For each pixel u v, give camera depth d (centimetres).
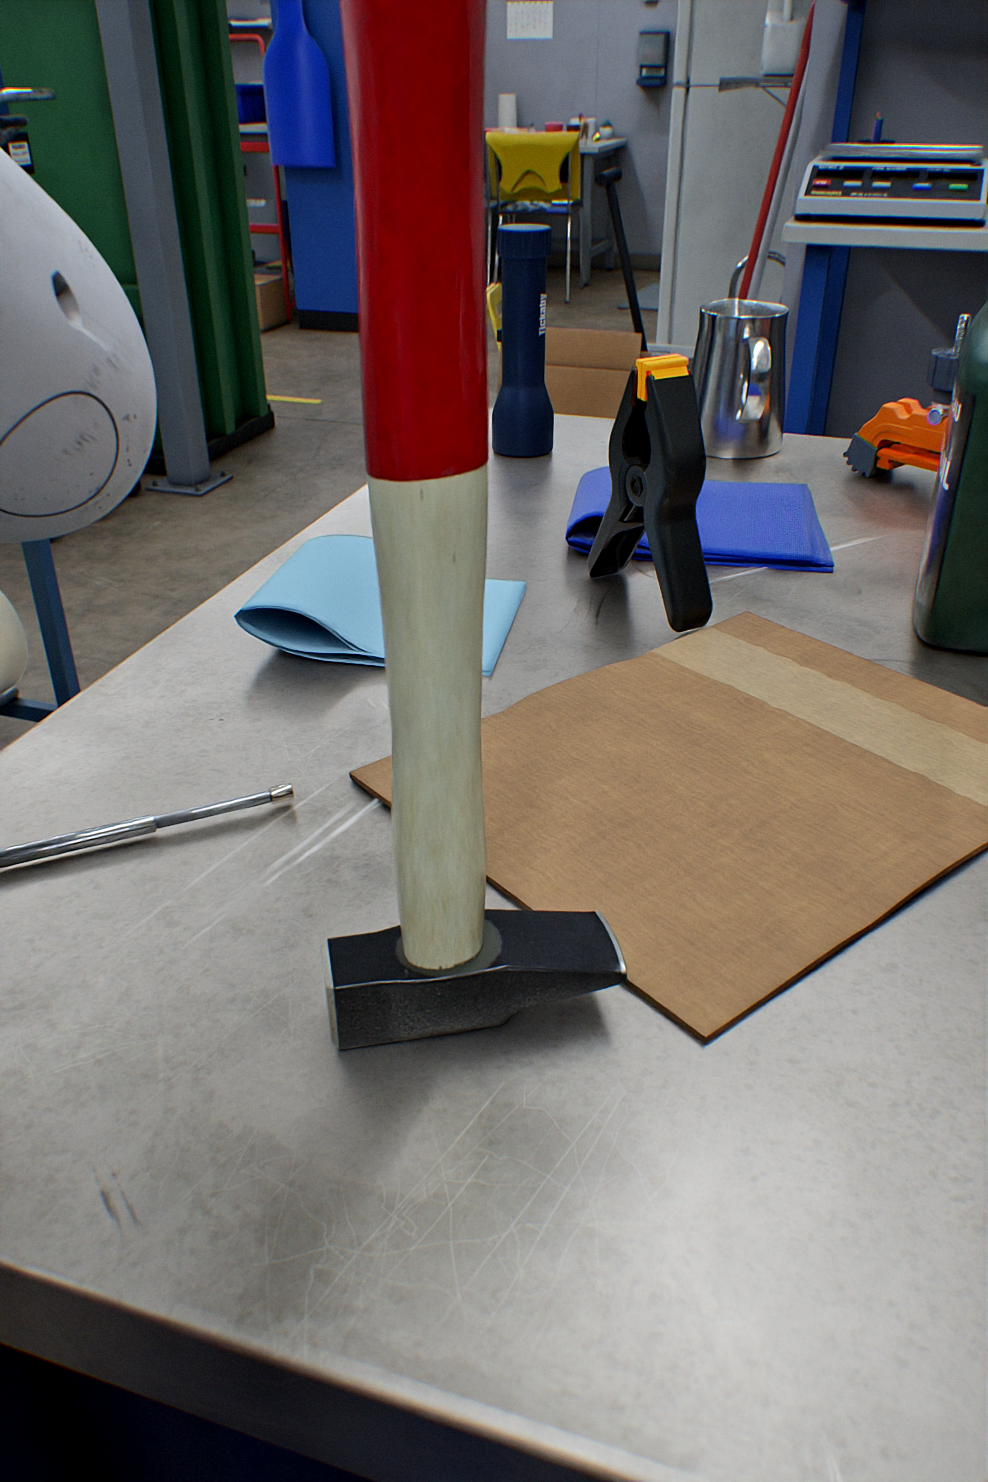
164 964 42.8
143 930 44.5
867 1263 32.1
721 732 55.6
